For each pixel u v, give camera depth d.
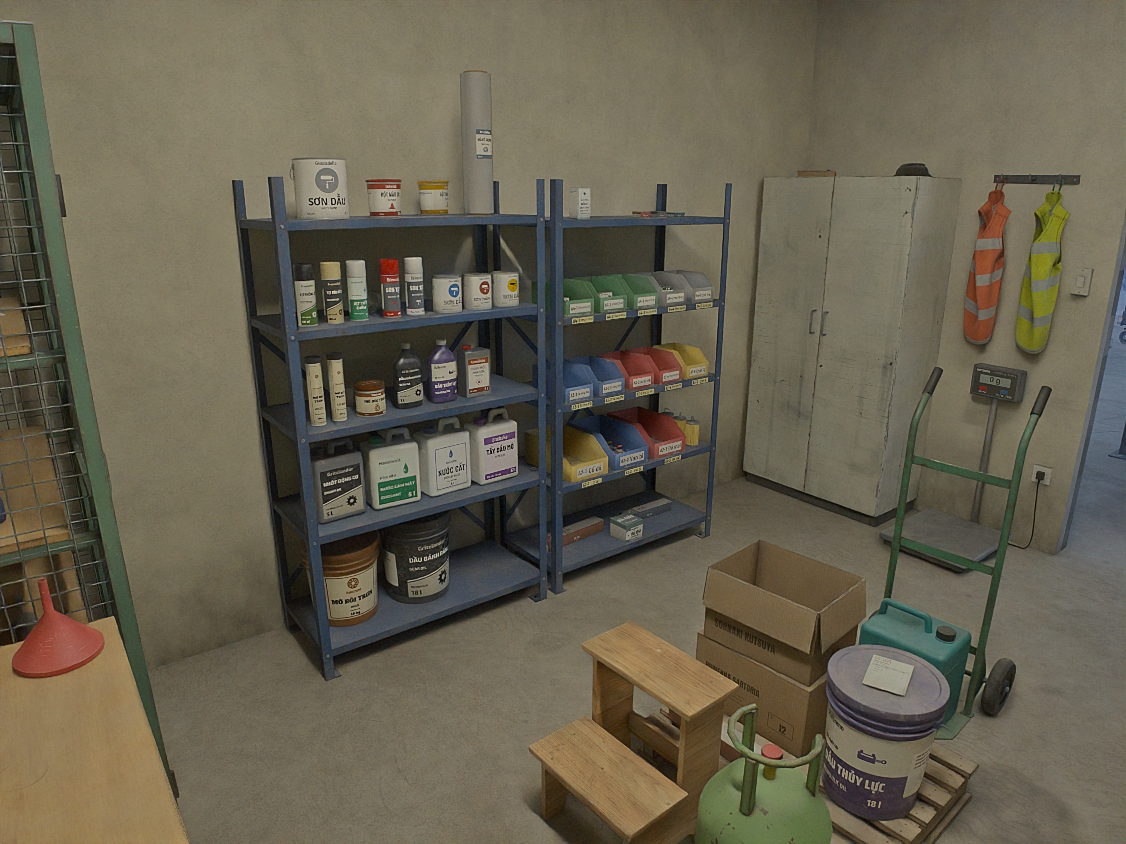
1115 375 7.453
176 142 2.384
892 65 3.831
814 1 4.070
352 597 2.790
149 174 2.360
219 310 2.595
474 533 3.516
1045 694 2.589
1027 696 2.581
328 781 2.217
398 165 2.864
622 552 3.691
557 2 3.107
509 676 2.729
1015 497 2.240
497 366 3.342
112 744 1.161
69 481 2.428
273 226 2.226
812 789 1.601
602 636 2.097
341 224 2.333
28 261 2.214
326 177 2.318
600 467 3.300
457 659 2.829
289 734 2.414
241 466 2.774
